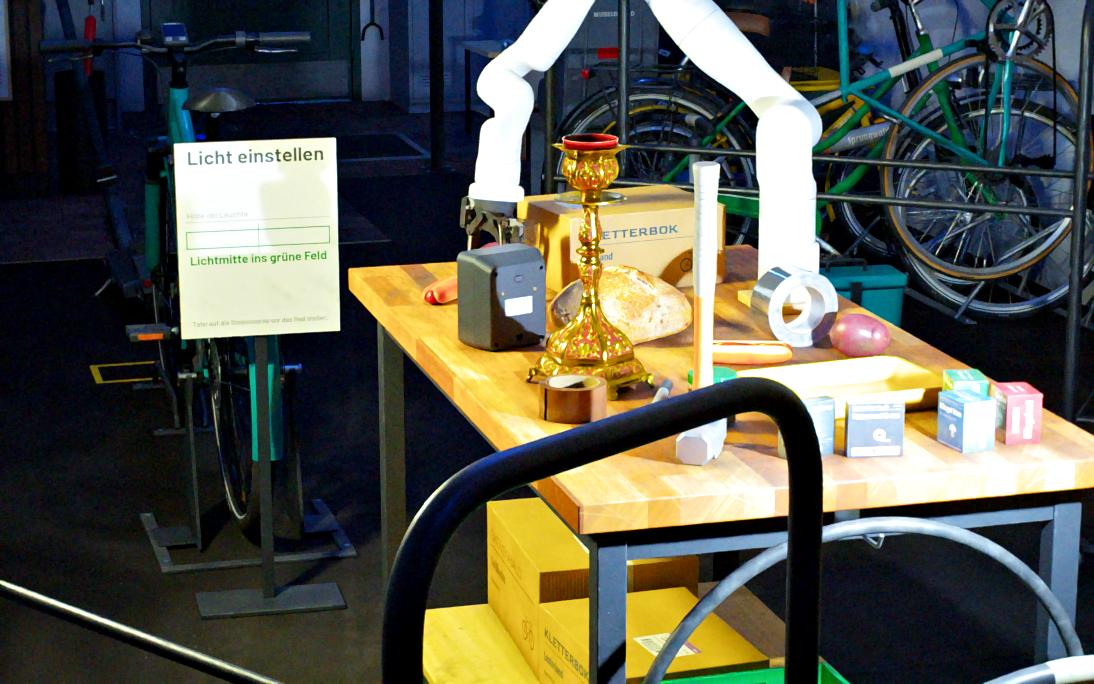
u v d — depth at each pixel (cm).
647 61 869.3
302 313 495.8
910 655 480.1
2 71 944.7
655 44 868.1
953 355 713.9
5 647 484.9
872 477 312.8
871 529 310.1
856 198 527.5
